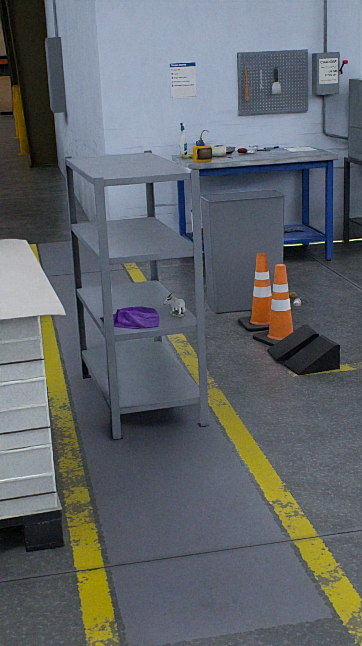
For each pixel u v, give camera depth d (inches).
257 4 290.06
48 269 296.51
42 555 127.34
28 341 120.37
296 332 206.16
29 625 111.85
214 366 199.45
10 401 121.99
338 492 141.26
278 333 212.68
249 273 236.95
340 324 224.90
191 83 292.99
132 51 286.75
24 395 122.27
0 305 120.07
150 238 169.27
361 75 303.11
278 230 234.84
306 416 170.52
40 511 127.14
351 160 301.16
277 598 114.98
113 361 159.76
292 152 288.65
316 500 139.11
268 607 113.23
